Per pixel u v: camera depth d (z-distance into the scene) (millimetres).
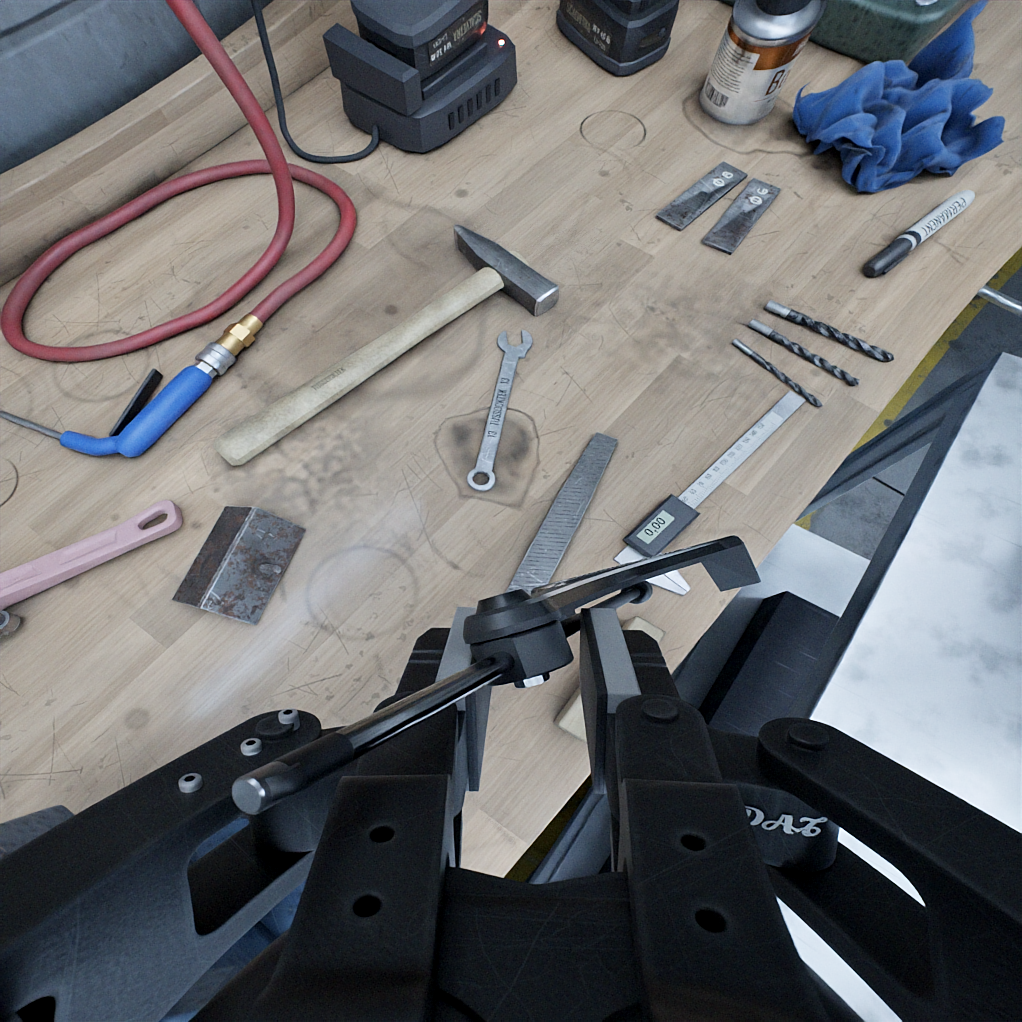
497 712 465
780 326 585
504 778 450
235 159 651
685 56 709
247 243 612
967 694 585
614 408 554
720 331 582
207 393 555
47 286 593
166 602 491
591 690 112
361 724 73
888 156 623
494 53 637
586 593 133
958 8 693
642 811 68
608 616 129
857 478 1004
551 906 63
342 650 480
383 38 575
